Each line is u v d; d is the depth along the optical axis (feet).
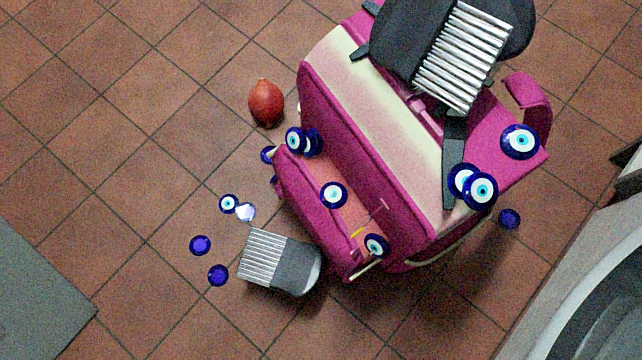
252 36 3.081
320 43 1.694
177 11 3.156
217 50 3.050
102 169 2.791
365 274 2.565
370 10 1.644
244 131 2.858
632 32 3.044
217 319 2.500
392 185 1.601
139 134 2.862
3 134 2.877
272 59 3.021
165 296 2.544
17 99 2.955
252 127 2.866
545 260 2.574
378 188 1.678
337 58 1.663
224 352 2.445
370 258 1.966
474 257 2.586
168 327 2.491
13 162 2.815
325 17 3.121
